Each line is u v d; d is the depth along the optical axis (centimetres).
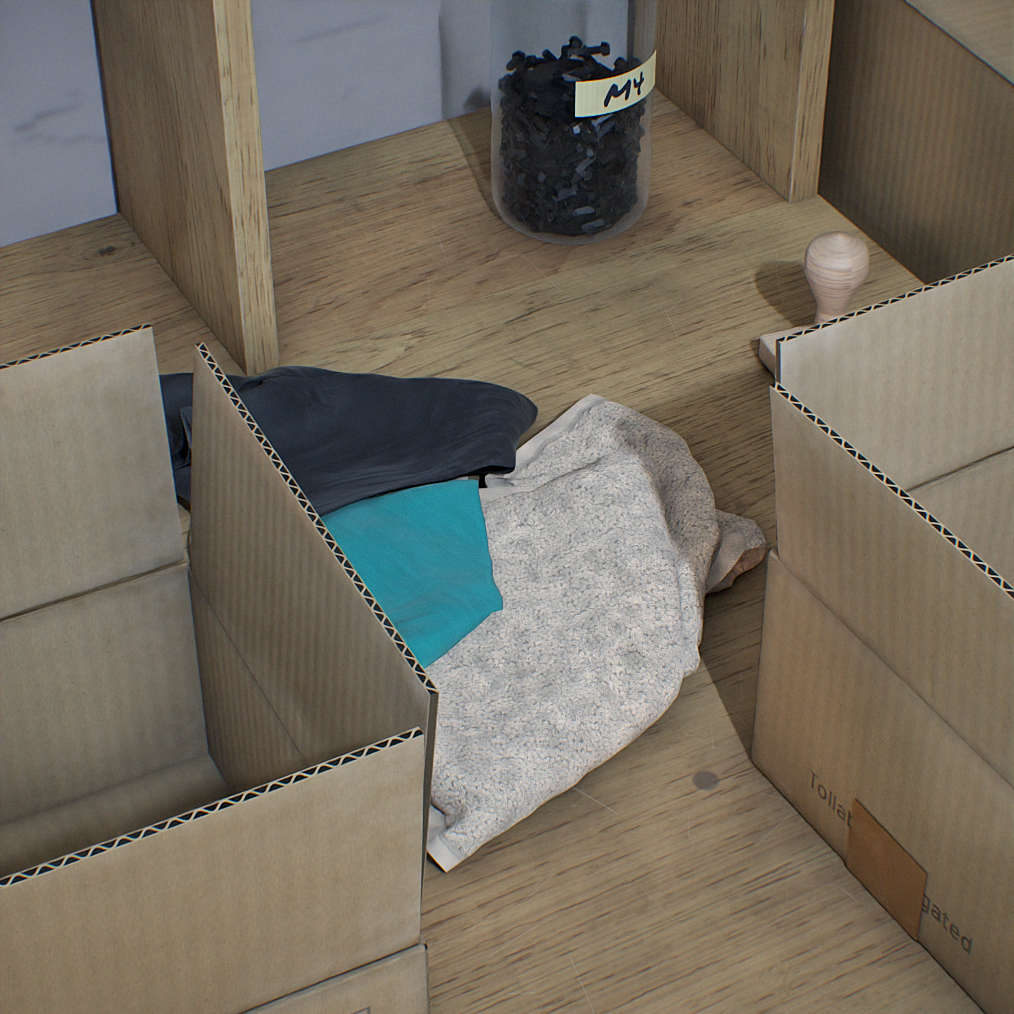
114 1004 77.3
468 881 100.6
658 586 108.0
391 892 80.4
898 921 98.6
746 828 102.7
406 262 134.8
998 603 82.9
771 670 101.0
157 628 99.9
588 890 100.2
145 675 101.1
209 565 95.8
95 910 73.5
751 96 139.1
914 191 136.7
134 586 98.1
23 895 71.5
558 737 102.9
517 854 101.7
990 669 85.4
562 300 132.0
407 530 111.7
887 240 140.9
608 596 107.8
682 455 115.8
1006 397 100.4
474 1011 95.5
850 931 98.5
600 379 126.6
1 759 100.2
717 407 124.8
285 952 79.8
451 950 97.8
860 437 97.0
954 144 131.8
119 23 127.1
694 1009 95.5
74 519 94.9
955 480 101.4
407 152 143.5
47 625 97.1
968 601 84.8
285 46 139.2
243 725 97.7
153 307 131.6
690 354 128.2
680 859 101.4
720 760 105.8
